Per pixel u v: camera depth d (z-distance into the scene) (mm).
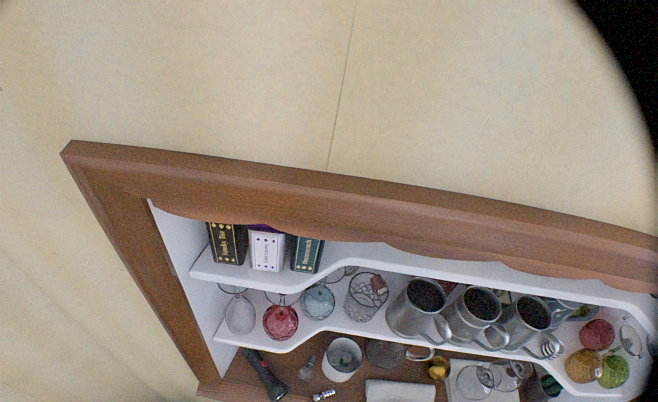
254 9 180
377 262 496
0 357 649
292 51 196
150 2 183
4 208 395
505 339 590
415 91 202
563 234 243
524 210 252
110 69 223
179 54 208
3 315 584
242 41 196
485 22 162
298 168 268
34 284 585
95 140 280
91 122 264
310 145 250
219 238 431
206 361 731
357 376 914
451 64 184
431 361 884
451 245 295
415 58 186
